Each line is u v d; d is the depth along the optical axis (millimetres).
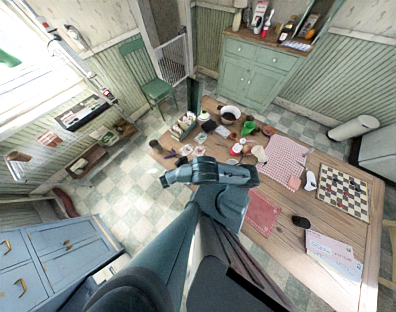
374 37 972
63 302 703
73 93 918
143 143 1672
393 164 1110
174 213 1257
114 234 1190
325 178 639
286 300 141
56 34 605
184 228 134
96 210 1297
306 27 1089
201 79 572
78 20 895
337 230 538
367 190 605
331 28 1065
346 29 1025
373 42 997
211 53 1949
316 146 1557
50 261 684
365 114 1357
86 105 1079
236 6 1093
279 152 720
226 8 1405
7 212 1013
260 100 1661
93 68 1113
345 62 1166
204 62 2159
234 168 326
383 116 1281
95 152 1445
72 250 810
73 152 1392
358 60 1111
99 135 1310
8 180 799
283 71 1242
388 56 1002
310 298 947
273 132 782
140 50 1351
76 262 772
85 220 1084
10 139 953
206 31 1743
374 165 1216
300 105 1704
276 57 1191
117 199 1341
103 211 1290
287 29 1039
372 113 1316
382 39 957
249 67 1419
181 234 113
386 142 1200
